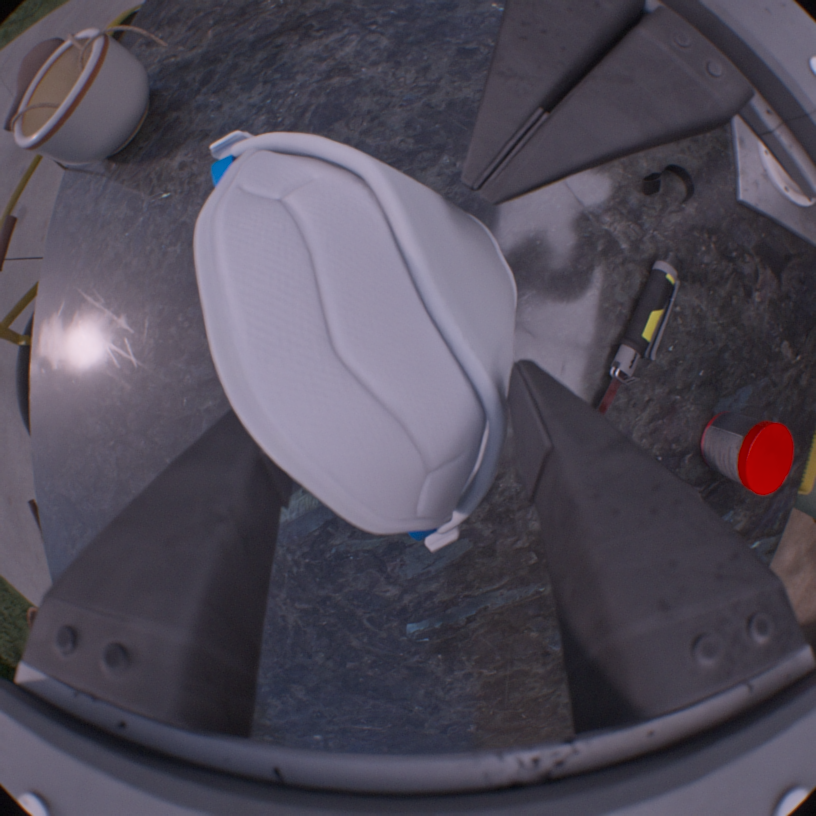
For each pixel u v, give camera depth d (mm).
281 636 487
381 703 487
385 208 89
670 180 356
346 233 85
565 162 84
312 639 481
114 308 452
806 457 372
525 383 85
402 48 367
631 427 401
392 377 87
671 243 368
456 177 387
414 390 91
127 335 454
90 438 485
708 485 397
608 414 402
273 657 495
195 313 438
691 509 52
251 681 52
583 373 400
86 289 455
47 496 520
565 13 60
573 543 57
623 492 57
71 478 502
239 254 70
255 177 85
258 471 68
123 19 612
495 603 444
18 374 787
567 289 390
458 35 357
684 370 385
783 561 1239
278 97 392
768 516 390
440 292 96
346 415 77
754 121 62
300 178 91
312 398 73
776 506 386
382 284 89
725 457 339
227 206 75
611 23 58
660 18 51
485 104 83
